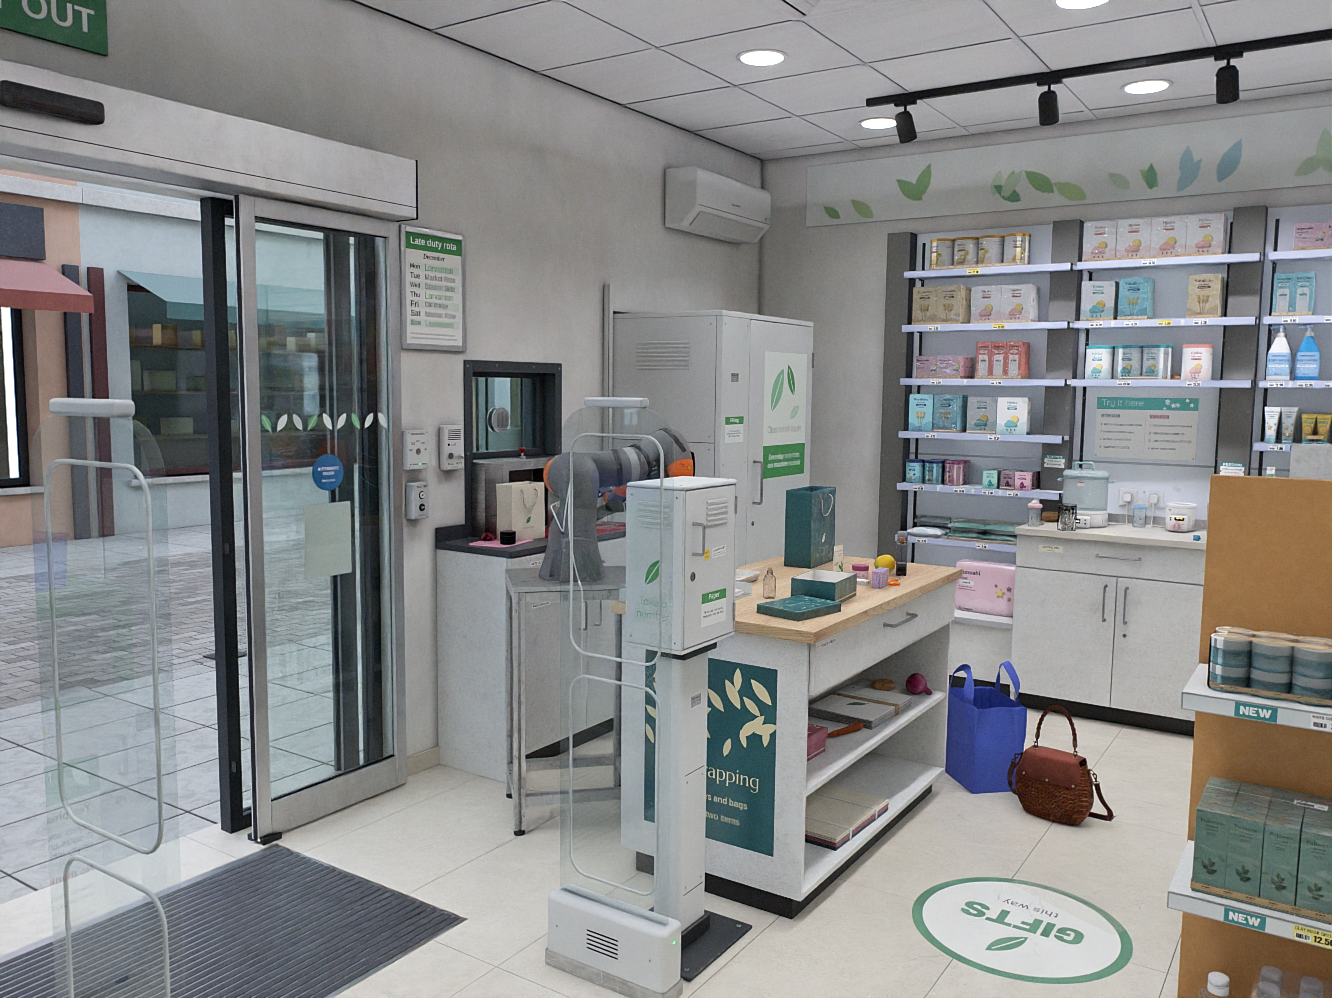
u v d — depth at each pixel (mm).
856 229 5968
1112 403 5266
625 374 5052
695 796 2913
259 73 3443
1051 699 5112
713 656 3135
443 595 4241
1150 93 4771
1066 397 5293
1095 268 5028
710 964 2847
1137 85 4624
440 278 4157
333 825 3715
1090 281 5065
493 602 4091
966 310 5500
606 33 4041
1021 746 4088
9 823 3707
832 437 6151
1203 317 4814
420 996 2683
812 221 6107
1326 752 1901
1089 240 5061
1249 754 1970
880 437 5987
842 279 6039
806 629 2952
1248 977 2001
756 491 5107
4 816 3762
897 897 3234
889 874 3387
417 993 2696
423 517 4109
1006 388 5556
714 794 3171
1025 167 5428
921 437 5569
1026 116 5192
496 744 4143
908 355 5770
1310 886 1729
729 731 3124
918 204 5753
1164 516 5181
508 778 3889
